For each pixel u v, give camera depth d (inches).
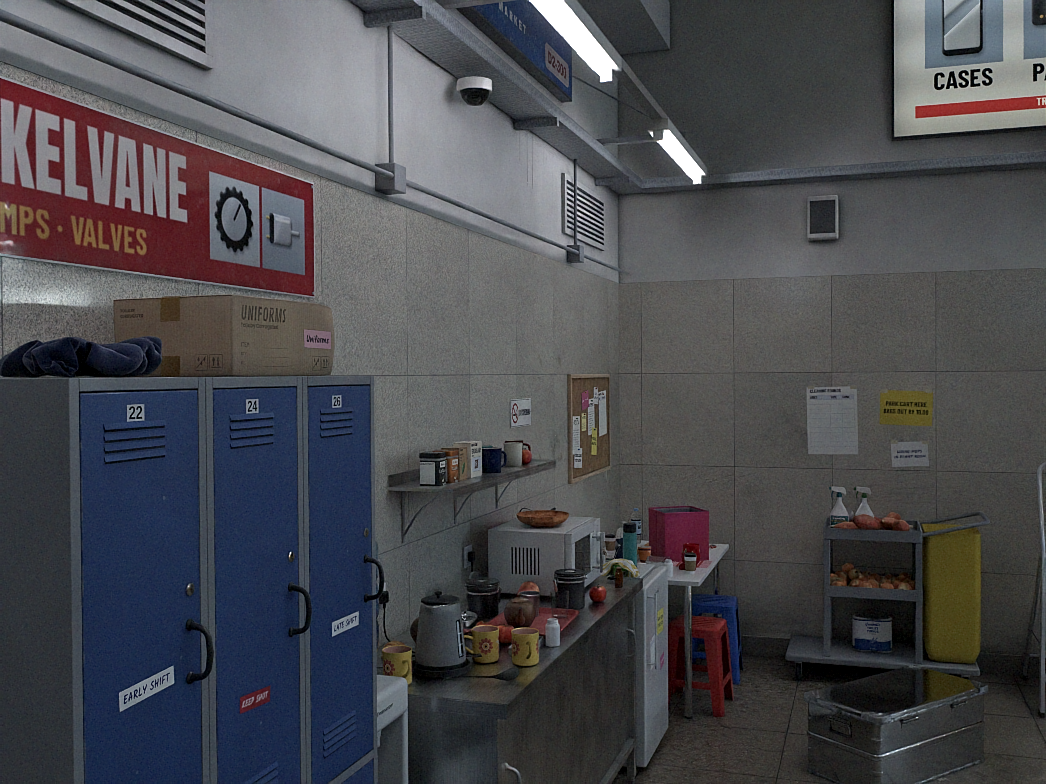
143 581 63.50
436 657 119.68
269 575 76.90
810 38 250.03
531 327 196.48
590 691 152.10
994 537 238.60
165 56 93.87
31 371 64.00
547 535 160.64
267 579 76.64
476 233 168.82
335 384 86.55
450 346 158.13
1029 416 235.87
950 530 223.07
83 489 58.65
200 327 78.17
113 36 87.38
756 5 254.00
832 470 249.90
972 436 239.78
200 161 98.36
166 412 65.62
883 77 244.83
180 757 66.88
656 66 262.18
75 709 58.01
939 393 241.92
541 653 129.70
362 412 91.17
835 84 248.34
